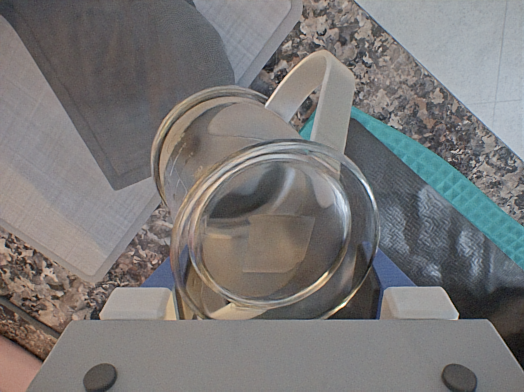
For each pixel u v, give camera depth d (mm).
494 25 1047
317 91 275
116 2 251
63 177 316
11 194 327
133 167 306
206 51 249
